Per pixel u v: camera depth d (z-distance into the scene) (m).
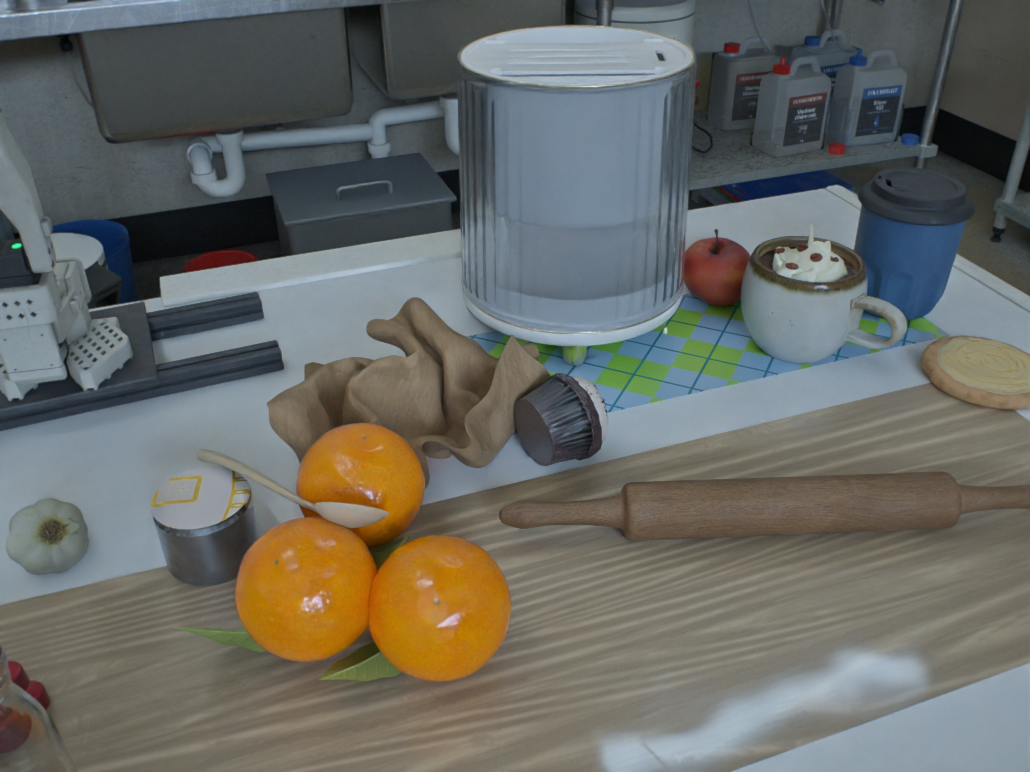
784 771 0.482
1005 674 0.531
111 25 1.974
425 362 0.706
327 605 0.496
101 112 2.139
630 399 0.762
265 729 0.506
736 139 3.019
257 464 0.698
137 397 0.764
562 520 0.613
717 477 0.678
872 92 2.862
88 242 2.083
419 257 0.972
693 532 0.608
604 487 0.671
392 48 2.288
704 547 0.619
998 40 3.359
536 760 0.489
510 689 0.526
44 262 0.654
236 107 2.235
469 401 0.706
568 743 0.497
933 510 0.607
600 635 0.558
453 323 0.868
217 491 0.595
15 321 0.664
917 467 0.685
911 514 0.607
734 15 3.235
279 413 0.648
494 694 0.524
